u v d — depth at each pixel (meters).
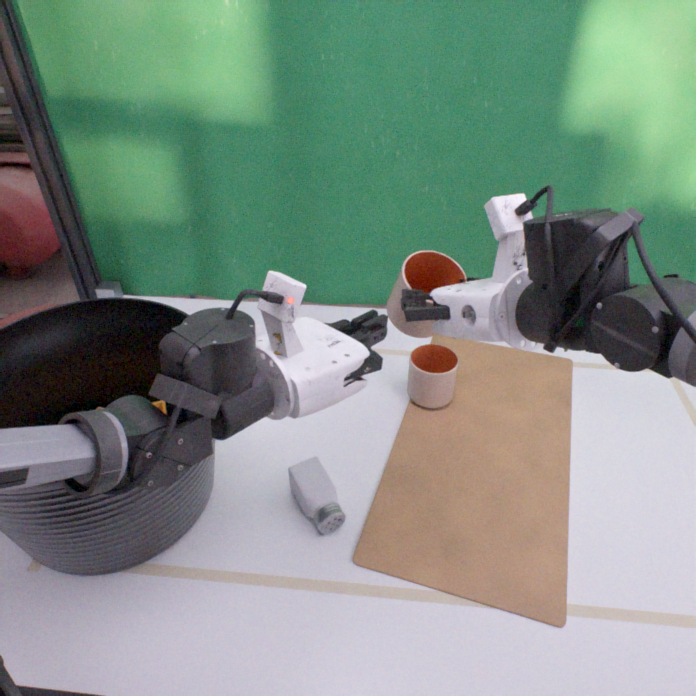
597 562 0.698
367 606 0.655
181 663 0.606
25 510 0.551
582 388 0.957
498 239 0.494
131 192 1.056
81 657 0.612
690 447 0.849
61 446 0.360
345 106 0.922
